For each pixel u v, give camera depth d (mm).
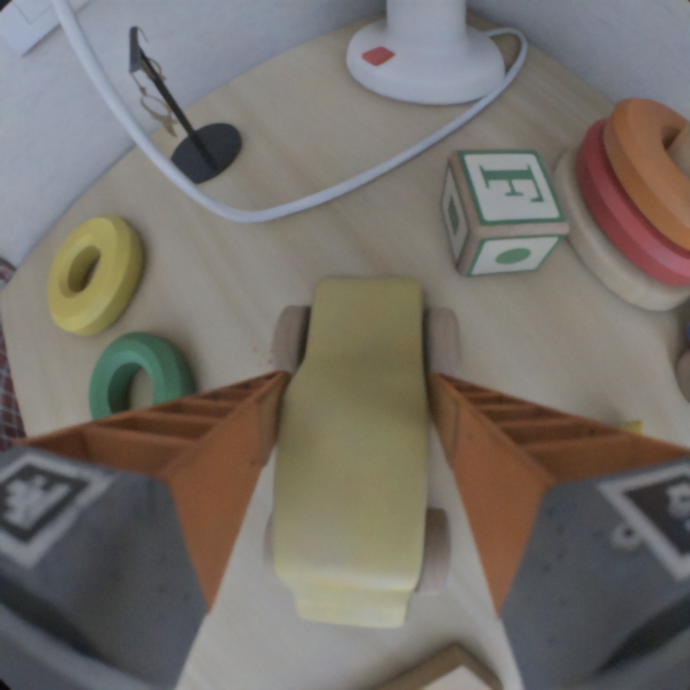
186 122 159
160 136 201
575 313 147
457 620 124
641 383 135
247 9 164
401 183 170
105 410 141
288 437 88
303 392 94
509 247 127
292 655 127
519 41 192
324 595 91
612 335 142
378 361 111
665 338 138
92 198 198
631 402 134
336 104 187
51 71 115
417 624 125
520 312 150
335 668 123
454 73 162
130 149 208
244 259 170
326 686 121
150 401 160
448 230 155
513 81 181
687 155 88
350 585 81
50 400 168
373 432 86
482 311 152
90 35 114
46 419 166
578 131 168
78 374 169
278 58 206
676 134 97
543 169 120
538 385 142
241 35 182
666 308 134
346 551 81
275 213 164
